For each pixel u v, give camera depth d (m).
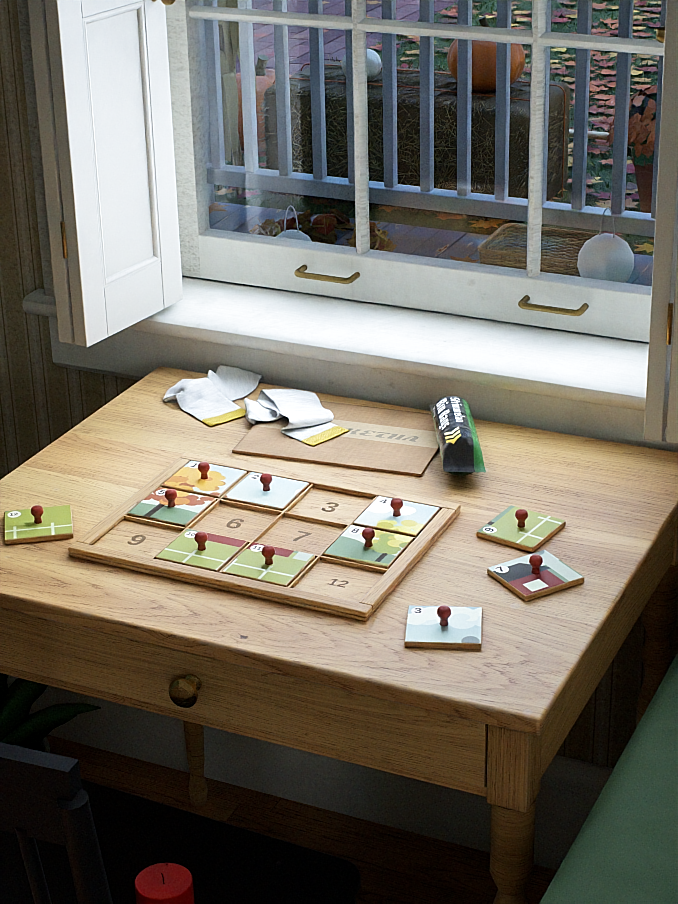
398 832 2.748
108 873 1.963
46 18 2.230
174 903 1.805
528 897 2.603
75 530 2.109
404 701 1.794
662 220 1.989
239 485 2.180
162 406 2.430
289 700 1.883
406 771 1.859
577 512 2.122
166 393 2.449
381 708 1.834
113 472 2.248
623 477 2.204
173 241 2.520
